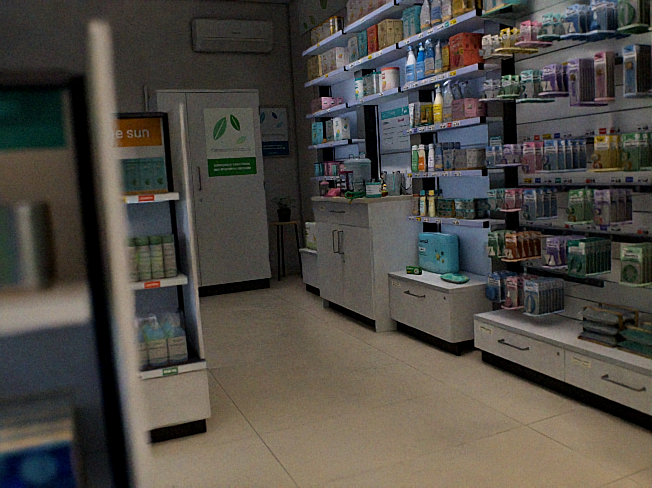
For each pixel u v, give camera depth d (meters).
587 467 2.029
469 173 3.228
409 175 3.805
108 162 0.599
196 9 5.823
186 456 2.309
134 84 5.657
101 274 0.880
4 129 0.815
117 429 0.908
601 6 2.298
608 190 2.427
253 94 5.475
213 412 2.742
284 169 6.344
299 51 6.035
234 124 5.429
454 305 3.297
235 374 3.263
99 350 0.888
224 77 5.998
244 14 6.019
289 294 5.374
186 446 2.398
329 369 3.258
